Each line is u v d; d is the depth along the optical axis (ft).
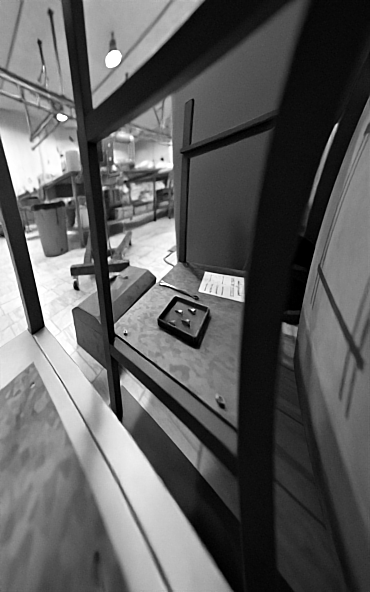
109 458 0.731
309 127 0.403
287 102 0.415
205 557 0.570
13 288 4.335
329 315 1.031
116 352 1.203
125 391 1.645
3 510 0.628
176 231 3.101
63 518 0.585
